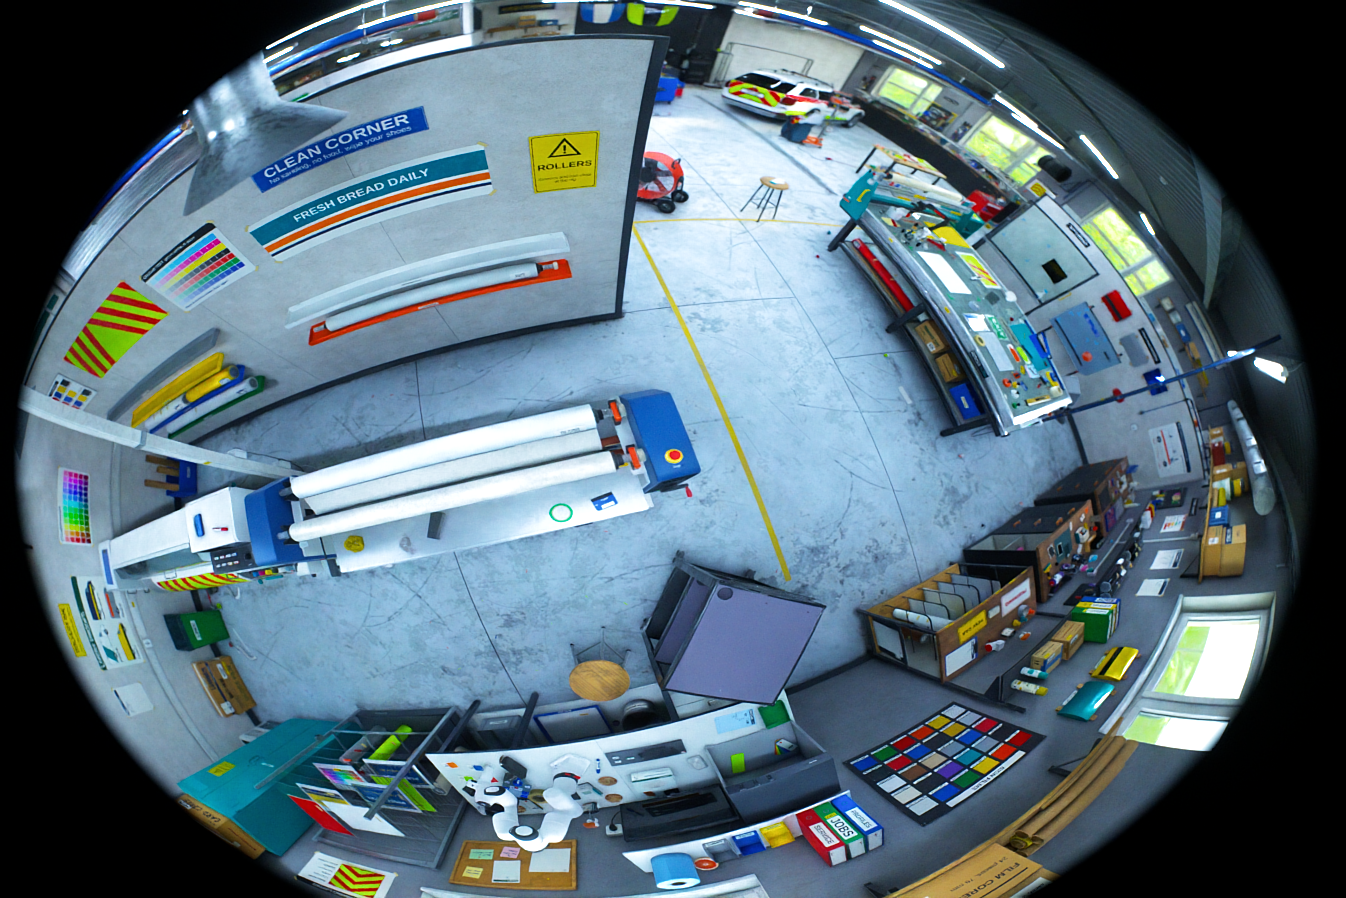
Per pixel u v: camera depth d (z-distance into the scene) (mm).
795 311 3227
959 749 1021
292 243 971
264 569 1303
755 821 960
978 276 2632
